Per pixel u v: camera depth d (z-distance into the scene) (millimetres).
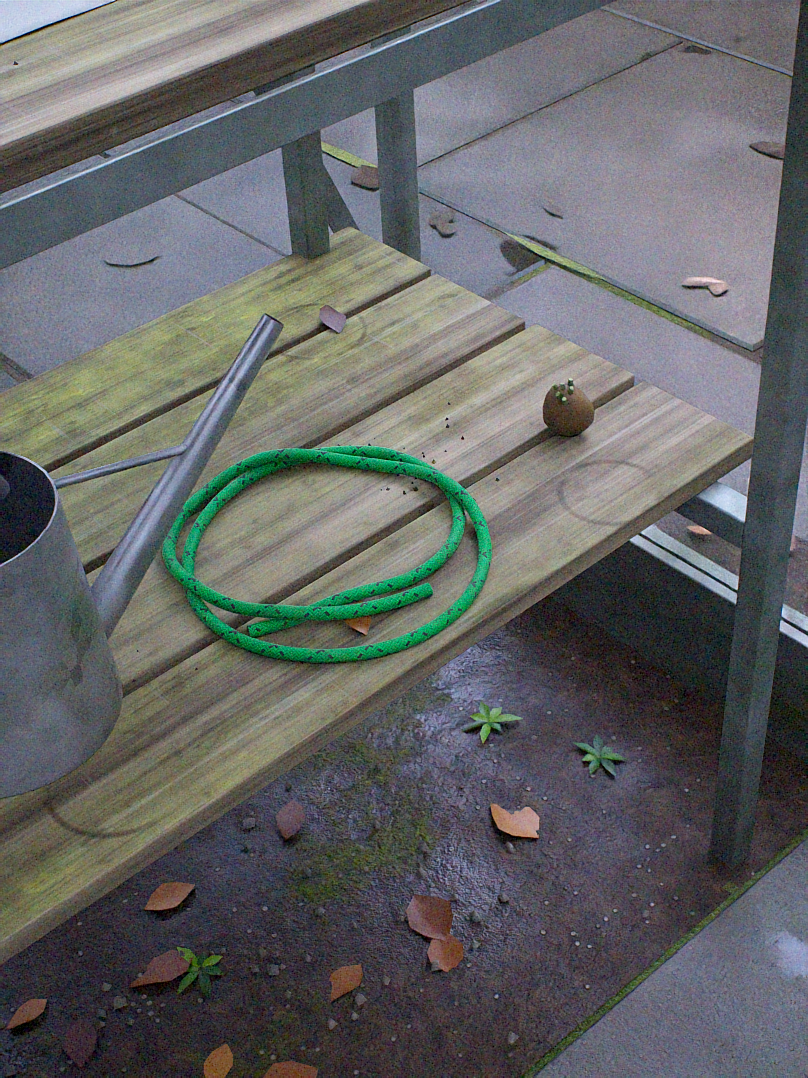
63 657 909
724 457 1142
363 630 1022
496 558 1071
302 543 1092
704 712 1448
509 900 1305
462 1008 1230
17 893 880
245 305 1322
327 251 1381
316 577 1077
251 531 1104
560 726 1443
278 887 1327
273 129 648
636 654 1508
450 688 1483
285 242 2121
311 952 1273
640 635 1495
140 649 1021
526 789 1389
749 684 1192
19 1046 1220
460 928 1286
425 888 1316
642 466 1138
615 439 1163
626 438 1163
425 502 1120
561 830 1357
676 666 1476
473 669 1502
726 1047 1195
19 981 1266
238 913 1308
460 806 1380
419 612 1035
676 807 1367
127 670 1007
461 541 1086
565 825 1360
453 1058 1197
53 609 892
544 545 1079
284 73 645
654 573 1437
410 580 1048
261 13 652
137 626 1037
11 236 588
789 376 1022
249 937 1288
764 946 1260
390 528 1106
